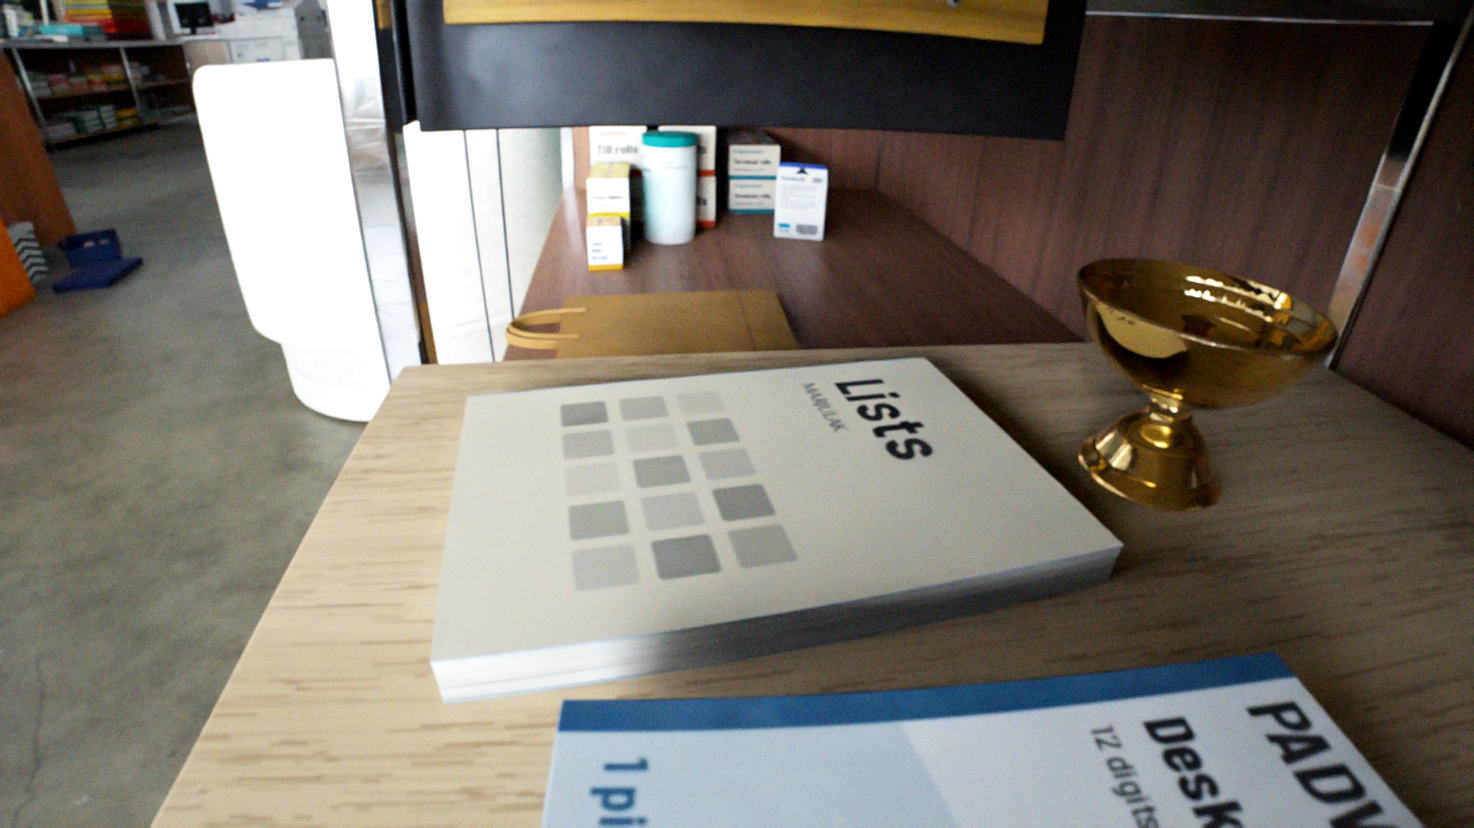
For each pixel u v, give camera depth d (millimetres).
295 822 146
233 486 1330
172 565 1116
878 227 1216
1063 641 210
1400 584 231
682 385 315
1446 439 330
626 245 1022
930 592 210
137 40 6488
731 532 227
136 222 3196
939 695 150
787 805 126
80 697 868
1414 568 239
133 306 2181
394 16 357
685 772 132
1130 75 695
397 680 186
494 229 1455
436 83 376
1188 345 225
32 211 2563
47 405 1572
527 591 199
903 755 137
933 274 1000
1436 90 394
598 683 191
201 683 911
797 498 245
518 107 391
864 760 136
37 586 1043
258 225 1296
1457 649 203
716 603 199
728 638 197
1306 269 508
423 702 181
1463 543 253
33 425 1486
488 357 1620
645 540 222
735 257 1030
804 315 841
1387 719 180
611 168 1041
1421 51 400
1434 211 406
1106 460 288
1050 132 448
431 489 266
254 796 151
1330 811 122
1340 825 120
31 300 2215
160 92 7262
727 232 1147
